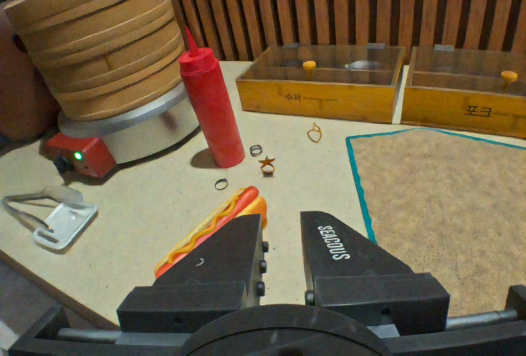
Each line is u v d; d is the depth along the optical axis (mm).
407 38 595
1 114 589
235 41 762
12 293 1449
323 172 436
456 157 406
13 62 545
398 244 318
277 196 417
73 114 487
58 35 388
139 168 520
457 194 362
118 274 366
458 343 67
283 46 624
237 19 718
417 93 439
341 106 503
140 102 482
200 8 735
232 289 86
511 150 397
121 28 414
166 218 422
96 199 480
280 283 324
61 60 411
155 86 488
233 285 88
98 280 364
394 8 580
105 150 489
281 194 418
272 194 421
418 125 477
